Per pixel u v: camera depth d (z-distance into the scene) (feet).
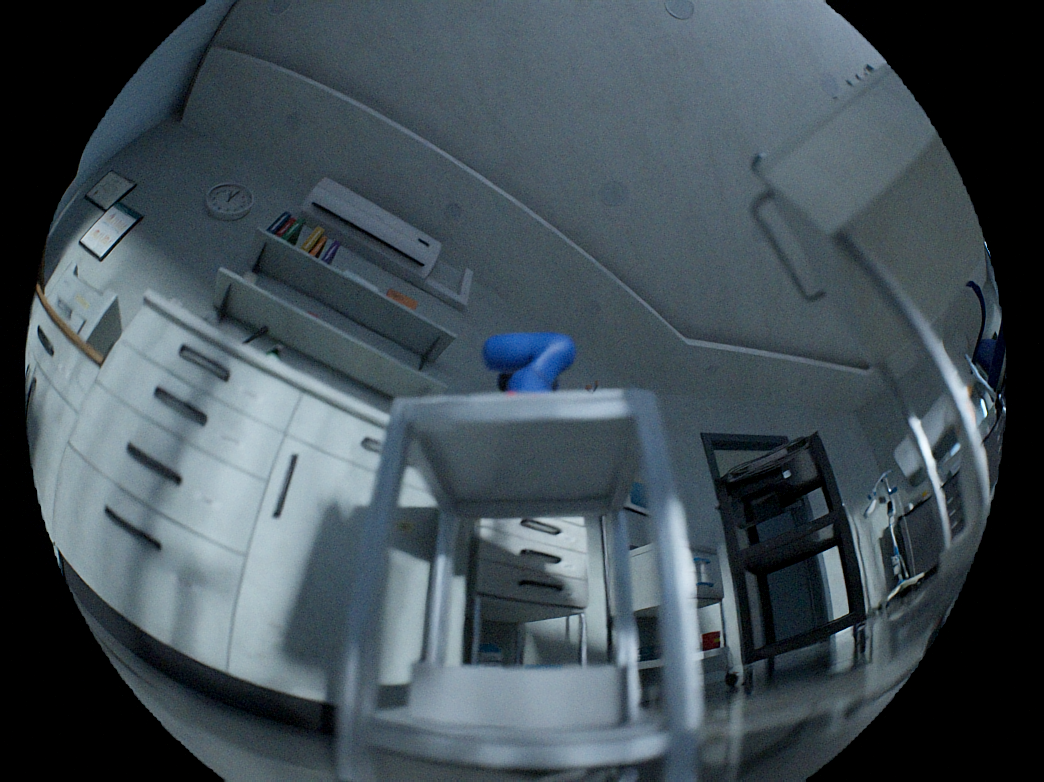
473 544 3.762
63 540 0.900
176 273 4.068
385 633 2.537
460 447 2.698
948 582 0.677
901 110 0.717
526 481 3.051
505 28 5.067
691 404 11.402
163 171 4.318
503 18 4.898
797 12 3.217
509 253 8.222
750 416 11.338
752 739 1.397
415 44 5.246
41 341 1.214
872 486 9.751
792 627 8.058
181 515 1.963
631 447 2.429
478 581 3.450
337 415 3.311
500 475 2.986
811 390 11.273
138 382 2.090
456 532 3.271
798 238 1.892
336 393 3.307
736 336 10.543
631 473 2.688
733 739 1.573
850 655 2.755
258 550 2.266
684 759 0.961
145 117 3.609
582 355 10.211
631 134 6.629
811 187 1.311
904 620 2.500
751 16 3.928
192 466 2.199
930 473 1.161
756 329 10.282
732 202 7.486
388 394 5.705
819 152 1.293
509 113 6.450
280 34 4.441
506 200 7.287
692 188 7.381
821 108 5.109
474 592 3.425
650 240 8.485
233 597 1.942
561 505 3.264
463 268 8.526
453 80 5.898
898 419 10.105
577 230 8.423
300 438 2.963
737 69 5.084
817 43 3.726
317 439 3.066
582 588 4.186
